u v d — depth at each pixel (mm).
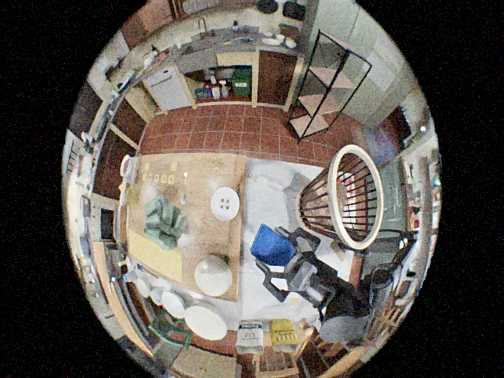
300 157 1496
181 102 1491
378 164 1521
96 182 601
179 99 1425
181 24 575
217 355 782
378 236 947
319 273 158
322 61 847
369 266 959
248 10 575
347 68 757
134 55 591
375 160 1535
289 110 1653
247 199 526
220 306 423
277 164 557
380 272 95
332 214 229
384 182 942
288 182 541
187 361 453
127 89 804
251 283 453
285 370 250
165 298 381
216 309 370
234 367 592
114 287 315
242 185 513
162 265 431
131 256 423
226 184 513
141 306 554
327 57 767
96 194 604
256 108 1649
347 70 783
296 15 521
